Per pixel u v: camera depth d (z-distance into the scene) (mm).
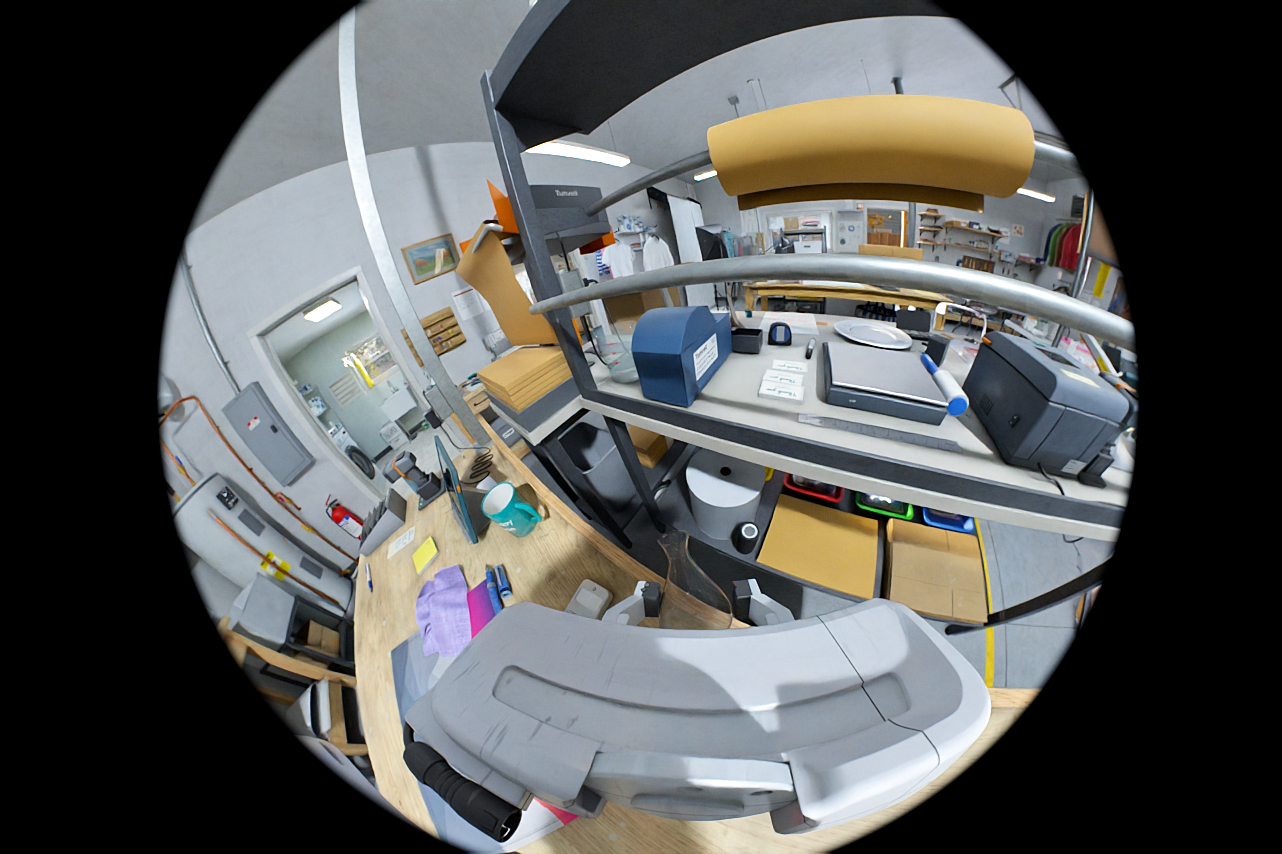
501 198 339
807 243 1882
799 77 647
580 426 1033
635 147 2048
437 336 1396
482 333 1726
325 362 1562
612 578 282
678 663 51
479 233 343
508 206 375
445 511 437
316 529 551
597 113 290
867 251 1354
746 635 59
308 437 598
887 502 585
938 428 211
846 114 90
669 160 2586
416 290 1172
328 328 1444
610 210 2502
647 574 213
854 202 2361
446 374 535
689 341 389
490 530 381
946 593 224
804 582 533
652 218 3177
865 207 2281
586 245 784
